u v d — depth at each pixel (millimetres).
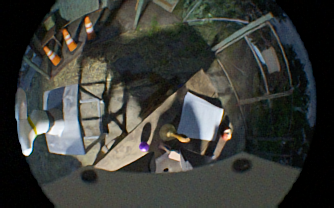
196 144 469
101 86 985
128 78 1133
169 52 1455
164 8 1620
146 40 1310
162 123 407
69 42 589
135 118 1122
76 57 813
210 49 1909
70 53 738
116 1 890
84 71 886
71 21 604
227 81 2112
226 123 606
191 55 1662
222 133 542
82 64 870
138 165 58
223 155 1752
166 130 376
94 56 953
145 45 1292
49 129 172
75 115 347
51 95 261
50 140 217
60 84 692
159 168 324
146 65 1254
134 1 1301
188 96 468
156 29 1381
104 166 277
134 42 1222
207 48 1960
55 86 641
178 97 456
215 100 573
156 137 388
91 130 871
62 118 291
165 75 1365
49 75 523
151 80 1267
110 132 972
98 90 964
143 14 1350
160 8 1582
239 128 2180
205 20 1509
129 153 333
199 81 531
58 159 506
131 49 1193
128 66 1147
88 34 777
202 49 1861
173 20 1657
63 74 716
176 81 1429
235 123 2075
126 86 1120
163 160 369
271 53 744
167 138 379
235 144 2028
